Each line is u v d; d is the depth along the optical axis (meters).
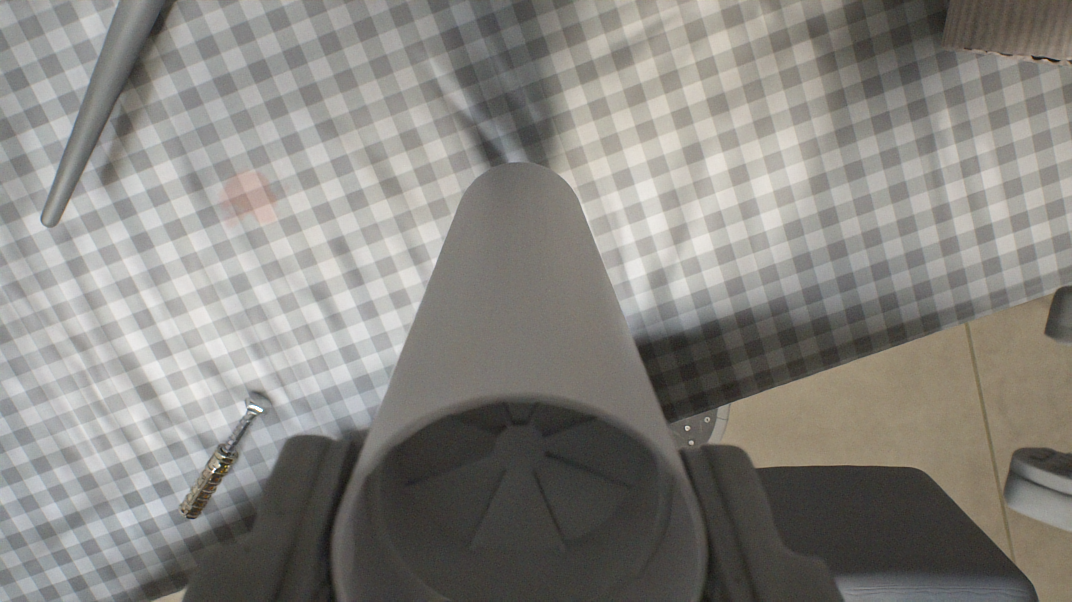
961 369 1.300
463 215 0.248
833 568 0.266
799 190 0.423
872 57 0.405
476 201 0.256
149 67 0.401
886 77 0.408
